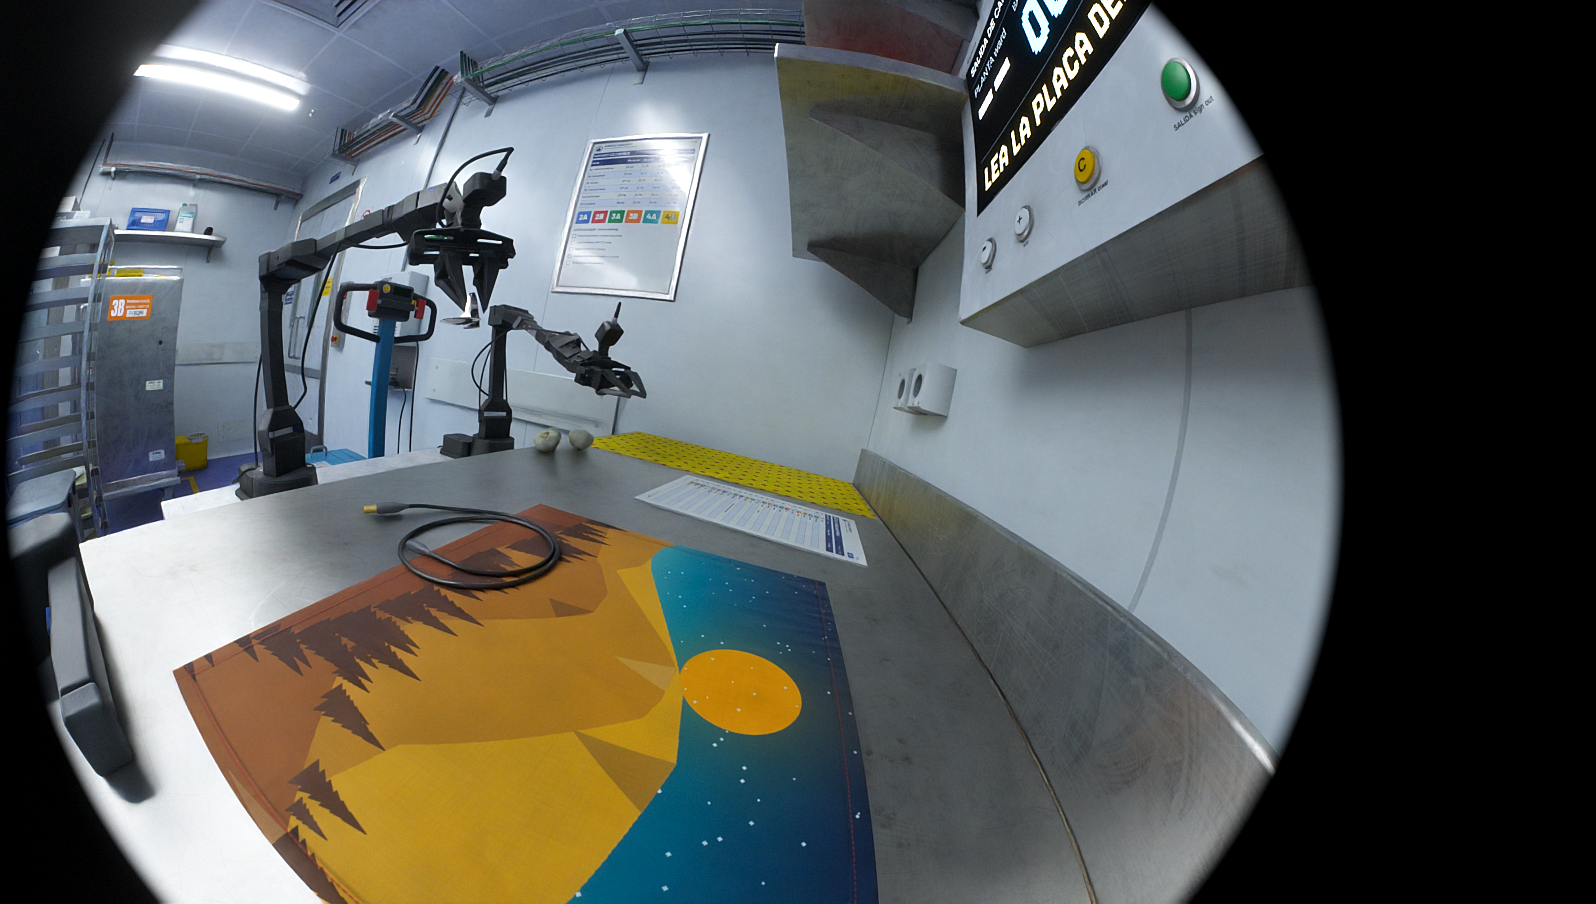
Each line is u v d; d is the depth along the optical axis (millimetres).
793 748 152
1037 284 173
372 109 1311
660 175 1096
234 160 1109
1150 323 117
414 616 186
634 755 139
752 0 743
